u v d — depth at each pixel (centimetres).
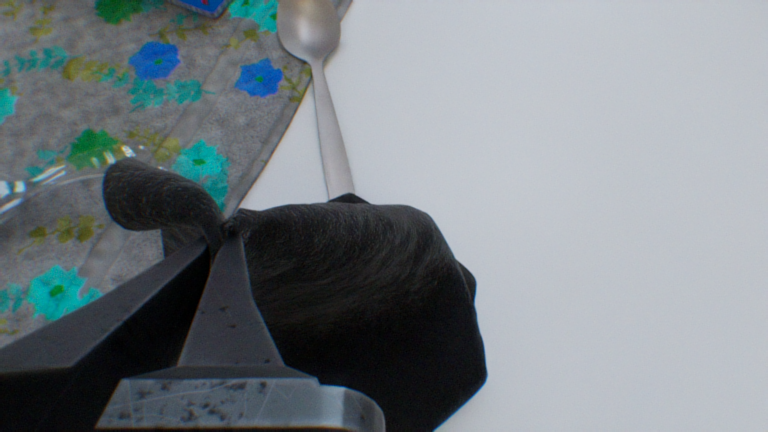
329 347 23.8
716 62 33.3
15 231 27.0
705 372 24.8
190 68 31.9
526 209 28.5
